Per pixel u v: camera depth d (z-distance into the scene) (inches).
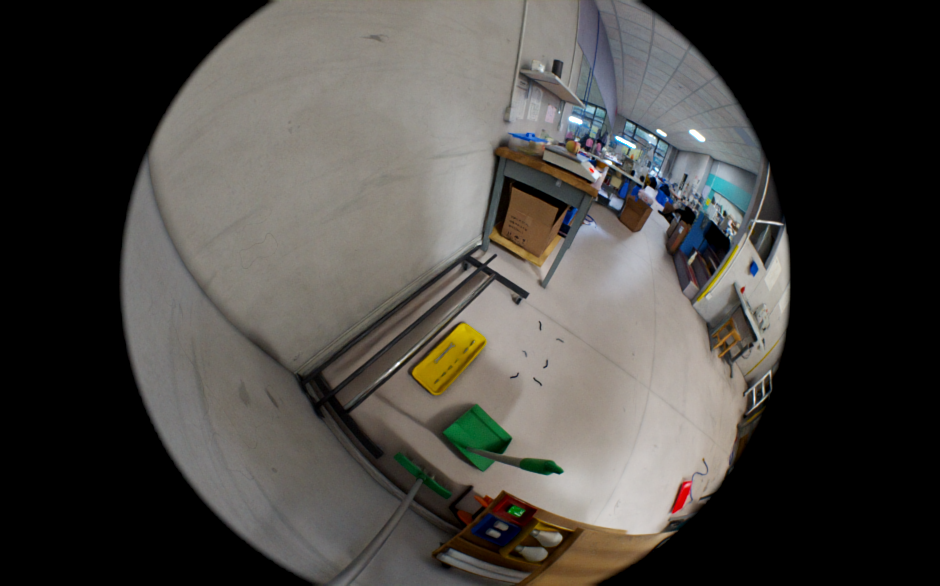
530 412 33.97
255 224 15.10
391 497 18.14
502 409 34.41
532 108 42.87
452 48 17.68
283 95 9.36
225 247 12.69
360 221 27.69
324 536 3.66
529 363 41.25
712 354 38.48
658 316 52.54
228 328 14.37
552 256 66.84
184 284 7.33
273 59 5.15
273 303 21.44
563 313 50.98
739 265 27.14
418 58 16.41
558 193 39.78
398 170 27.60
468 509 20.50
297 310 25.61
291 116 11.75
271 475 5.80
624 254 75.89
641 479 17.77
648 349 43.46
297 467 9.58
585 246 74.37
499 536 8.74
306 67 8.76
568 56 35.98
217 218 10.54
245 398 10.33
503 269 59.95
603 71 70.27
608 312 52.31
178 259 6.73
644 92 99.34
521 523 9.66
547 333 46.60
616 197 139.13
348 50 10.23
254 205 13.99
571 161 33.42
